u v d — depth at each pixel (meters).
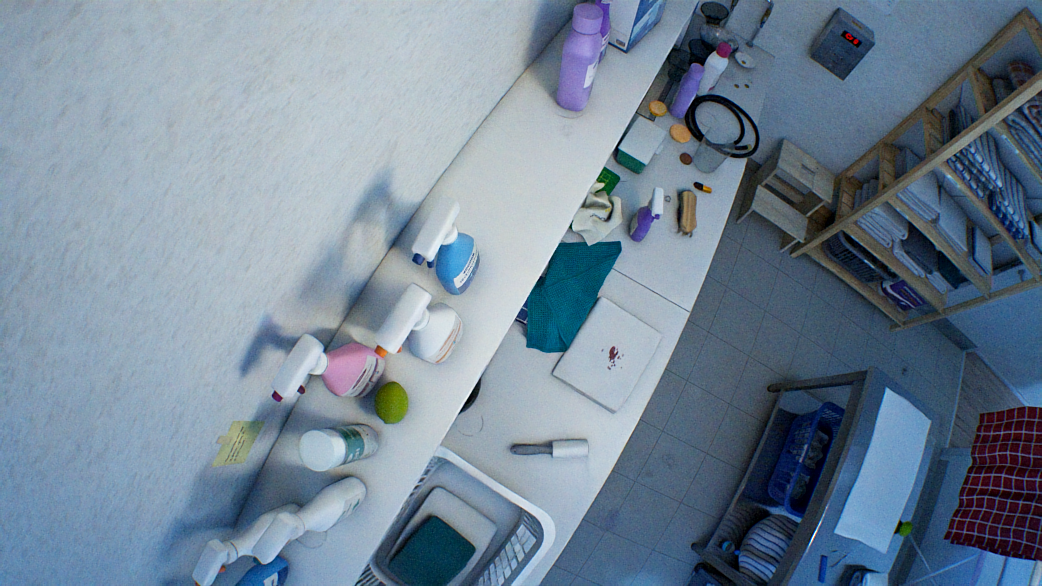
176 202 0.287
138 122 0.212
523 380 1.220
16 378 0.159
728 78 1.579
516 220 0.790
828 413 1.676
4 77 0.094
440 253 0.613
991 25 0.721
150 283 0.291
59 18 0.111
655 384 1.220
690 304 1.291
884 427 1.177
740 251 2.314
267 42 0.292
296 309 0.570
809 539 1.084
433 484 1.123
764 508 1.715
